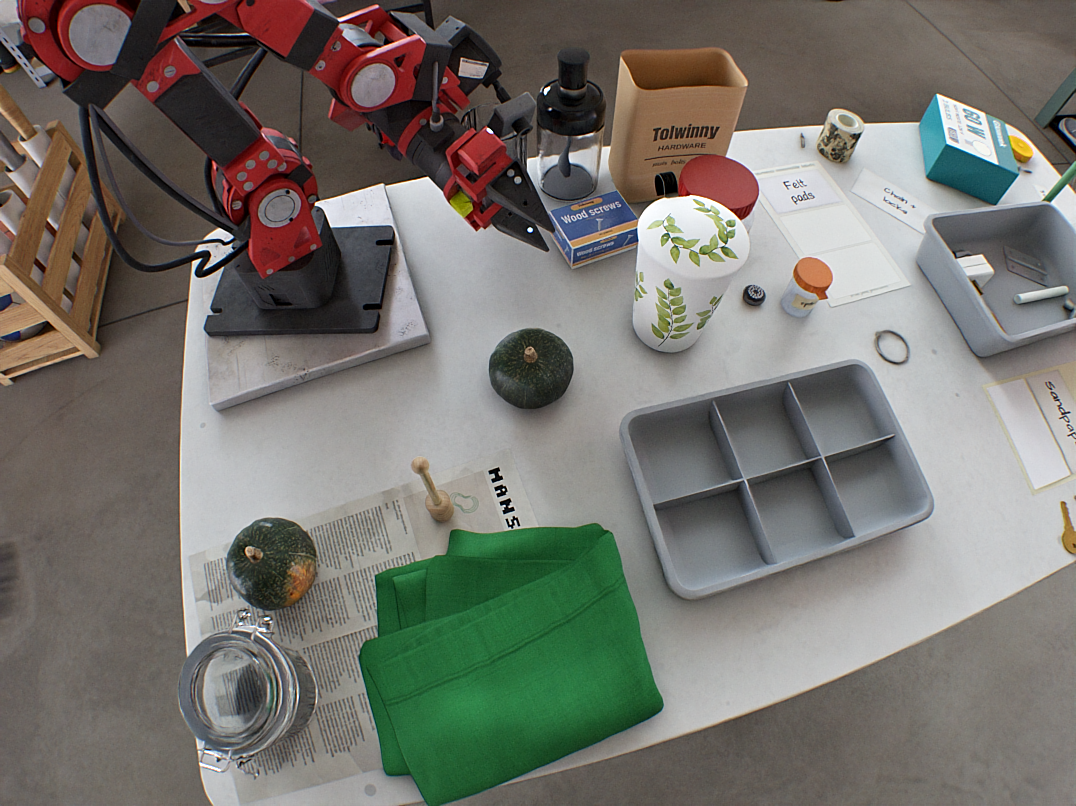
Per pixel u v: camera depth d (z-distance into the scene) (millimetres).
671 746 1035
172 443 1309
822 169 675
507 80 1908
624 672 401
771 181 661
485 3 2176
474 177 446
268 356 535
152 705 1043
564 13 2131
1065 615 1107
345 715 414
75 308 1328
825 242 620
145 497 1248
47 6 241
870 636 437
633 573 464
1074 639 1081
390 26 439
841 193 657
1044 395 535
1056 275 605
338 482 498
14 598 1124
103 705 1033
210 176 441
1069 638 1083
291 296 531
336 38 368
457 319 571
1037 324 574
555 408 529
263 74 1984
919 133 724
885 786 977
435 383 540
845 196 655
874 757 1005
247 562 418
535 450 511
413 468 389
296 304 543
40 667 1058
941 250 550
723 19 2144
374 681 422
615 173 636
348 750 402
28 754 975
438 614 436
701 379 542
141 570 1171
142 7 263
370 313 544
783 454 505
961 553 464
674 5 2185
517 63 1957
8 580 1142
